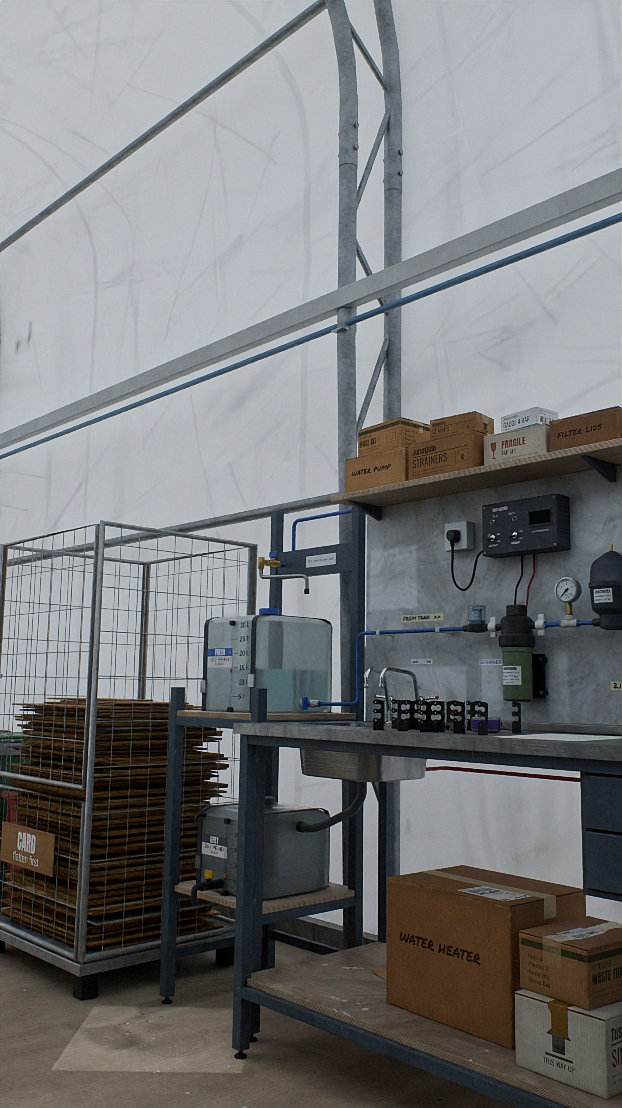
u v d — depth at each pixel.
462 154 3.568
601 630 2.440
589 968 1.909
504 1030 2.092
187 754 3.435
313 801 3.785
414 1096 2.311
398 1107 2.248
